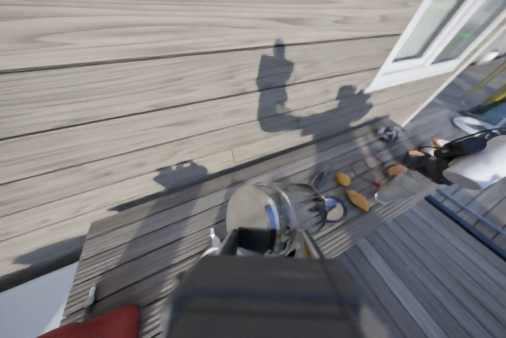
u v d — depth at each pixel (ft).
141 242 1.706
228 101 1.595
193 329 0.174
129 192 1.970
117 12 0.862
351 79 2.178
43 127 1.106
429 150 2.603
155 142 1.590
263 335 0.167
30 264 2.208
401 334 3.052
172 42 1.057
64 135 1.199
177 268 1.548
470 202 5.063
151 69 1.122
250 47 1.296
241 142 2.178
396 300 3.394
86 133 1.254
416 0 1.649
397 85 2.880
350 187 2.235
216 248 1.455
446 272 3.755
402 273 3.728
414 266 3.830
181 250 1.658
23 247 1.897
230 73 1.388
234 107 1.683
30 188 1.391
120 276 1.499
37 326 1.759
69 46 0.879
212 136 1.859
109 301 1.376
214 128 1.784
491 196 5.222
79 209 1.826
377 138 3.023
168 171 1.987
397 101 3.431
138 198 2.132
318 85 1.985
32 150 1.183
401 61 2.479
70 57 0.912
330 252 1.663
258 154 2.610
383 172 2.435
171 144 1.690
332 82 2.056
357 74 2.152
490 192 5.330
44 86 0.957
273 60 1.470
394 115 4.017
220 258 0.284
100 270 1.529
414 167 1.561
